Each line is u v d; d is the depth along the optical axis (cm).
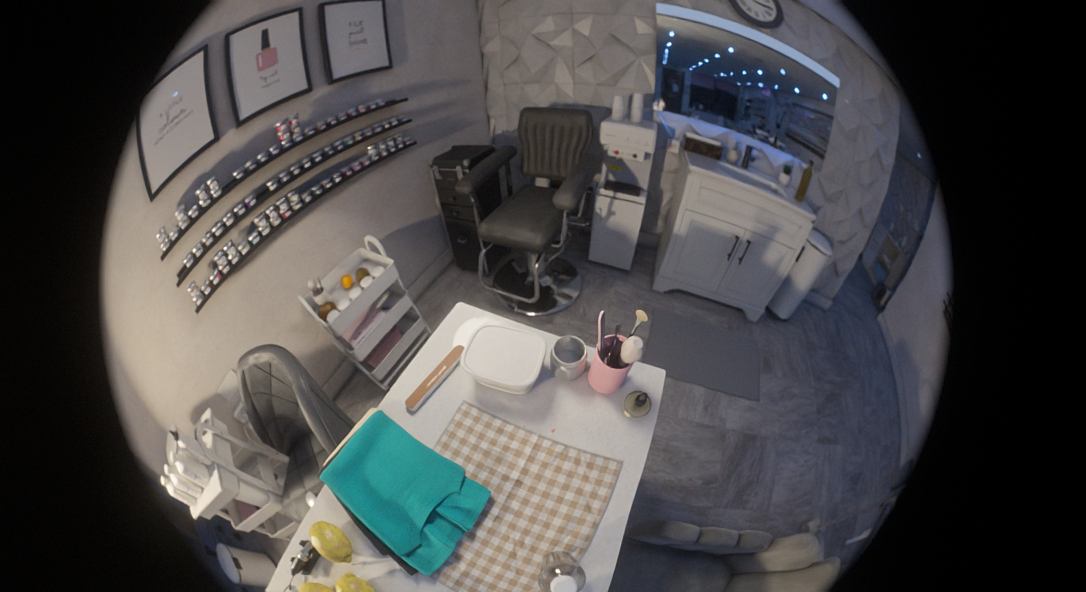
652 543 42.3
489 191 152.0
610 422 43.4
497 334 51.7
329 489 32.3
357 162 95.1
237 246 56.5
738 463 83.0
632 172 143.9
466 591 21.8
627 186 150.9
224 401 54.8
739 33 62.1
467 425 44.4
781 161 103.9
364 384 128.6
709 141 118.8
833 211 94.3
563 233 119.8
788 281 123.5
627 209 149.5
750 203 100.7
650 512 77.9
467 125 165.9
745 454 85.0
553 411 46.0
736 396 108.4
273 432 54.6
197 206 34.3
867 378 76.2
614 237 167.0
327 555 18.5
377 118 102.4
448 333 59.8
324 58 59.2
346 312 88.9
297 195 74.4
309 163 73.9
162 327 25.5
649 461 95.1
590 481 36.0
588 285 175.0
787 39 44.3
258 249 69.4
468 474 37.8
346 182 101.9
